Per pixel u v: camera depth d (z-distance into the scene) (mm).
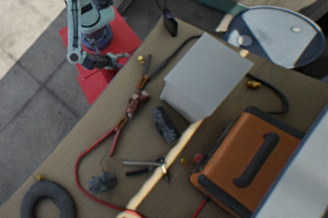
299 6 1331
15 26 2727
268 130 539
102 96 1012
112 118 947
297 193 326
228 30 1209
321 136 344
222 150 562
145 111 905
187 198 706
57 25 2477
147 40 1049
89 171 880
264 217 327
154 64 982
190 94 654
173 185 740
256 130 549
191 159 755
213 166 553
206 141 762
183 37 981
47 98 2111
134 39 1155
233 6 1680
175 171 759
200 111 659
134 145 860
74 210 811
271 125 542
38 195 886
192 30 978
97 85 1962
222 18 1779
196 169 670
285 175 339
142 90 951
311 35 1034
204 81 654
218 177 537
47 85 2177
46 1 2718
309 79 722
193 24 1865
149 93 933
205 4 1895
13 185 1833
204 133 777
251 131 553
